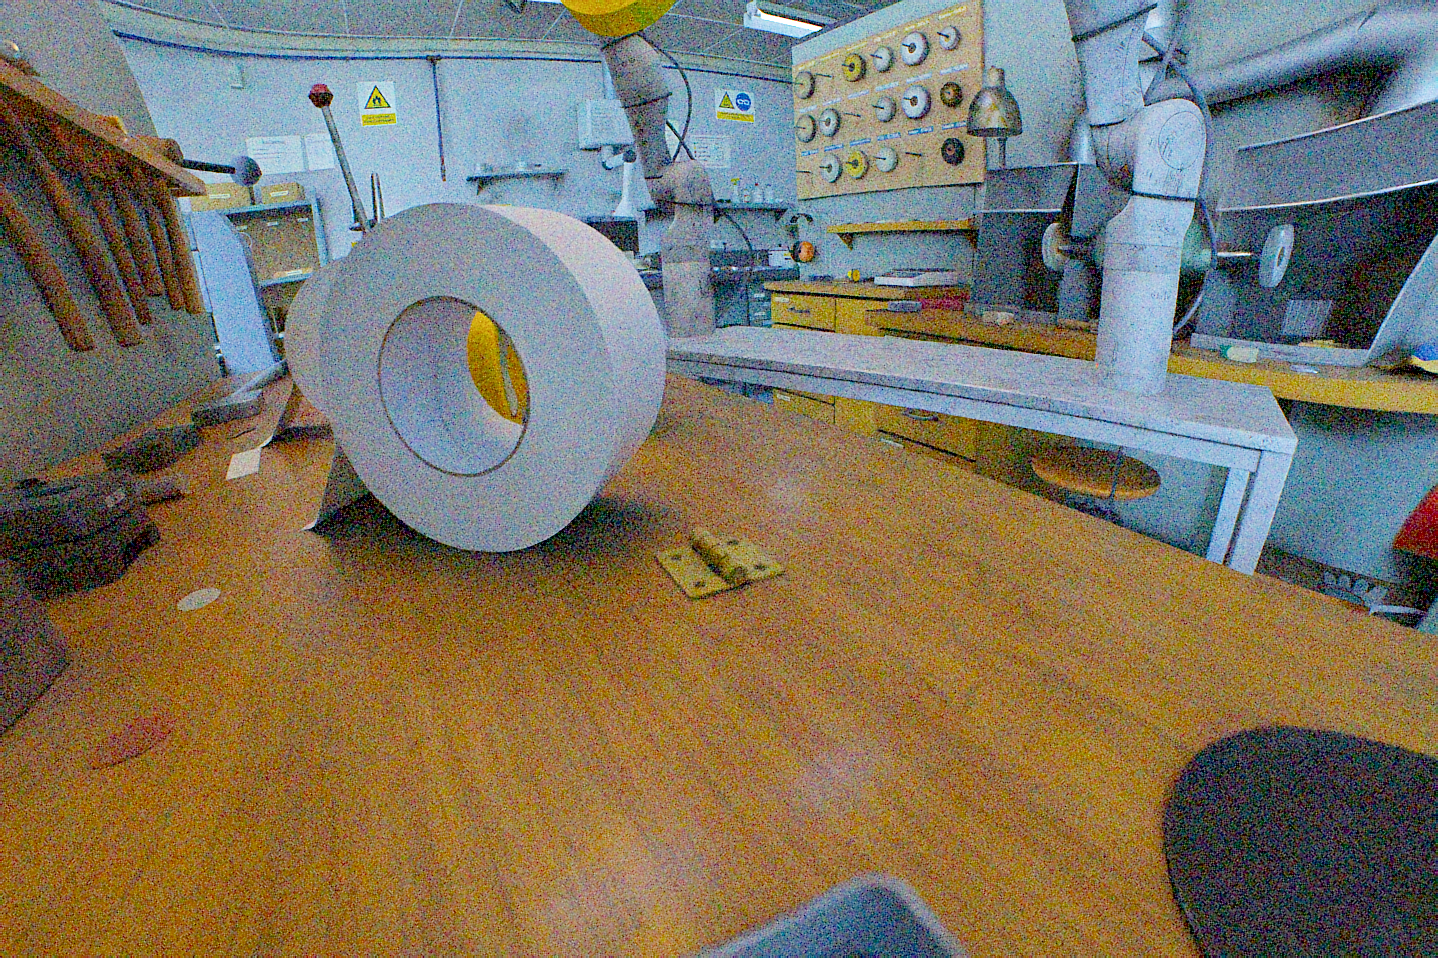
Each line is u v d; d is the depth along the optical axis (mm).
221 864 114
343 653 196
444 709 171
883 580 231
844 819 130
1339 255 1022
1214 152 1248
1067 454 1463
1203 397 596
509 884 115
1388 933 93
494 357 378
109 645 196
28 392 466
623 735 161
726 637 203
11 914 110
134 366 659
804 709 167
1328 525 1209
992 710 158
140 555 274
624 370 238
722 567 235
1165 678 158
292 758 147
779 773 145
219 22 2489
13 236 447
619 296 248
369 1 2459
